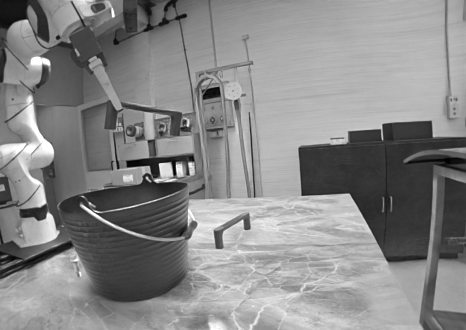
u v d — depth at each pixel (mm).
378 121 2298
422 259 1832
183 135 2120
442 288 1419
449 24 1890
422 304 728
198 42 2847
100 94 3501
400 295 380
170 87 3059
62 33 400
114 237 427
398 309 346
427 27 1956
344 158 1937
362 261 541
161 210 472
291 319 389
